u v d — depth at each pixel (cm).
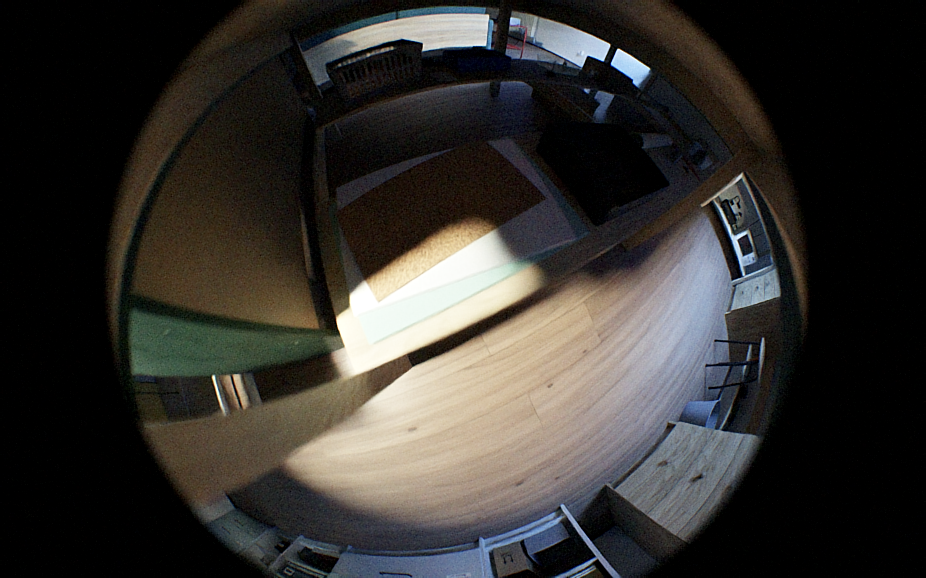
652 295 73.4
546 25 129.2
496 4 36.5
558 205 40.0
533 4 26.9
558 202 40.2
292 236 40.2
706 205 98.5
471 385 65.4
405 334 36.1
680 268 77.6
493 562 27.3
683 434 36.8
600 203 36.9
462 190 37.3
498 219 35.8
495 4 36.5
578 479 51.9
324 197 50.0
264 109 26.9
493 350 68.5
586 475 52.1
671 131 107.7
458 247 34.3
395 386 64.9
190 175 8.3
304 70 42.0
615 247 79.2
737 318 52.6
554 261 39.8
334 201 43.5
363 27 65.2
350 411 22.6
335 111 56.5
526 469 55.6
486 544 38.6
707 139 62.7
